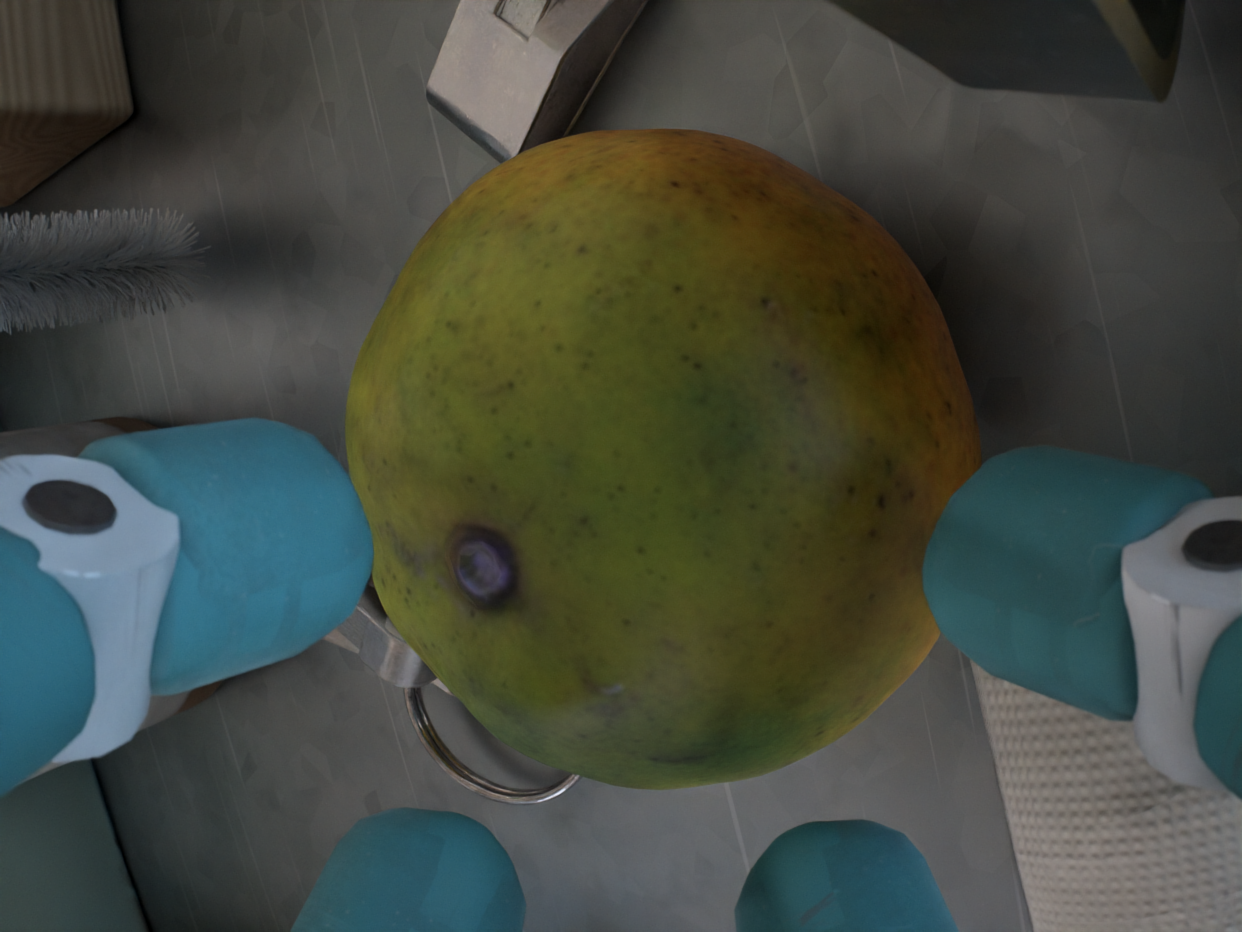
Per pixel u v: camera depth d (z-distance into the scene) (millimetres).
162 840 276
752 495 109
